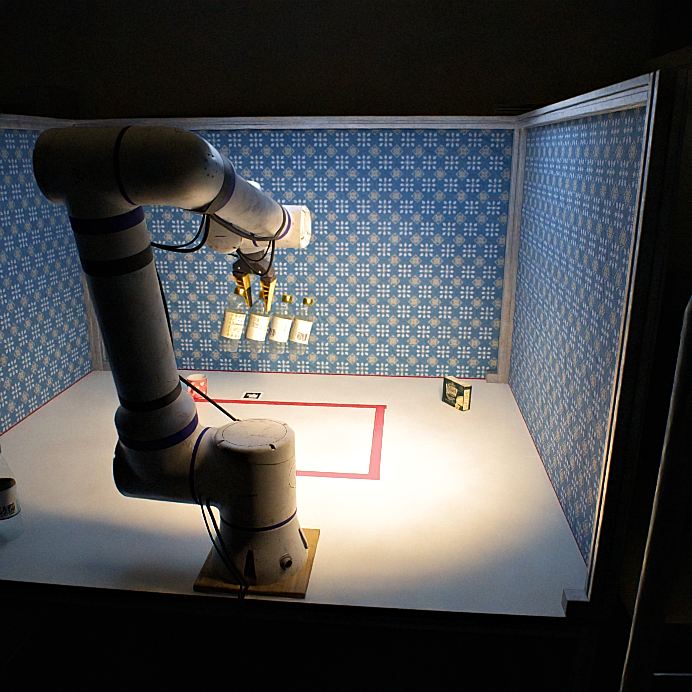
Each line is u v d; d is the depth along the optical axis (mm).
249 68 2837
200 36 2812
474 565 1320
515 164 2133
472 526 1459
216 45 2818
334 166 2229
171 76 2870
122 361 1113
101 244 998
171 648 2298
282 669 2206
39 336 2117
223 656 2263
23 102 2696
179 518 1490
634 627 493
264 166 2251
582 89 2763
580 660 1205
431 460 1775
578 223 1453
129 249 1020
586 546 1318
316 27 2768
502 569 1306
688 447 436
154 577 1280
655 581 470
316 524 1469
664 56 2485
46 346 2162
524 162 2129
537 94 2783
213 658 2253
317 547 1382
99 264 1016
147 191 938
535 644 2029
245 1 2756
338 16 2749
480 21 2714
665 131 920
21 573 1285
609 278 1223
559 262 1626
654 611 477
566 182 1570
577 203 1465
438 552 1364
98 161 927
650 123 933
